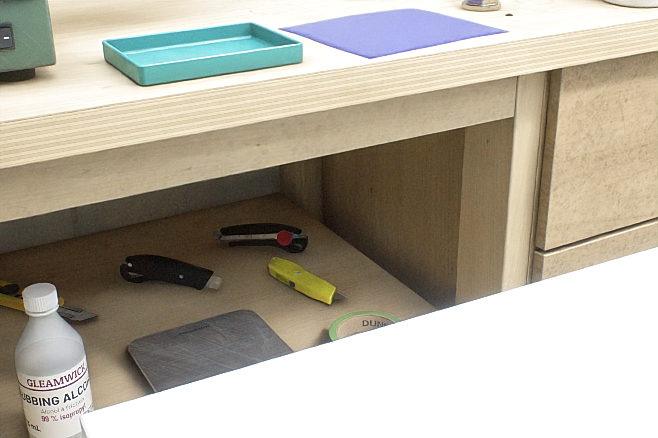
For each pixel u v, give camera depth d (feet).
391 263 4.369
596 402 1.805
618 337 2.029
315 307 3.861
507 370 1.913
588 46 2.934
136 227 4.647
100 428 1.746
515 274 3.405
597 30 2.928
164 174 2.520
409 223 4.137
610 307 2.154
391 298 3.927
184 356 3.412
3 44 2.278
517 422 1.748
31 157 2.138
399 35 2.842
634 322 2.089
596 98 3.185
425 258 4.079
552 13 3.145
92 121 2.182
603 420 1.751
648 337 2.028
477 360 1.950
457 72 2.698
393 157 4.136
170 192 4.778
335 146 2.780
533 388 1.852
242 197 5.016
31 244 4.492
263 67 2.476
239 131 2.591
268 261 4.270
